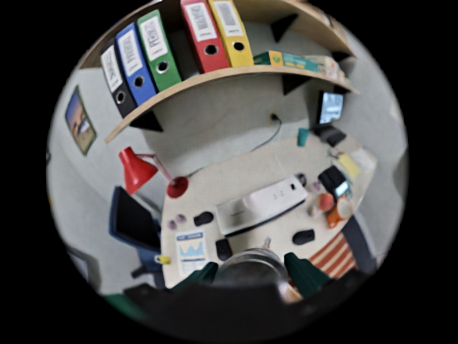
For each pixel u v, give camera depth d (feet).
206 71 0.571
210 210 1.506
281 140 2.281
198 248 1.093
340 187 0.954
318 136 1.981
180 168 2.098
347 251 1.024
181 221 1.338
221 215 1.148
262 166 1.873
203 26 0.260
